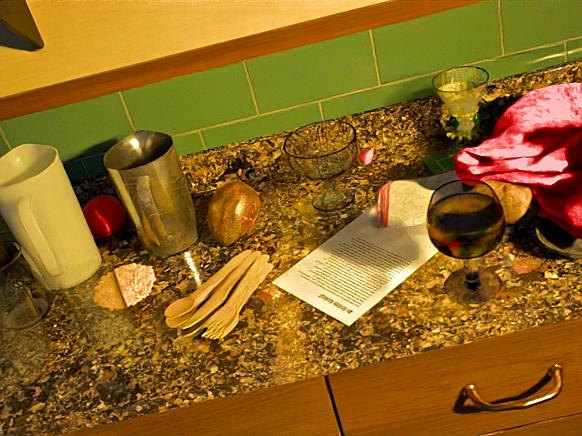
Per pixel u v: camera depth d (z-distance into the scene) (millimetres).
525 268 935
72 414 904
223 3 1116
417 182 1130
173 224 1101
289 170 1251
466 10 1153
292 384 927
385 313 925
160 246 1069
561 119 1046
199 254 1115
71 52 1136
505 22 1170
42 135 1206
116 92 1177
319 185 1197
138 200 1069
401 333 891
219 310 975
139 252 1155
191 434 960
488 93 1205
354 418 970
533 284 909
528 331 912
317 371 897
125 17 1114
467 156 1029
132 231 1209
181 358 940
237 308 981
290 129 1223
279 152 1231
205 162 1229
